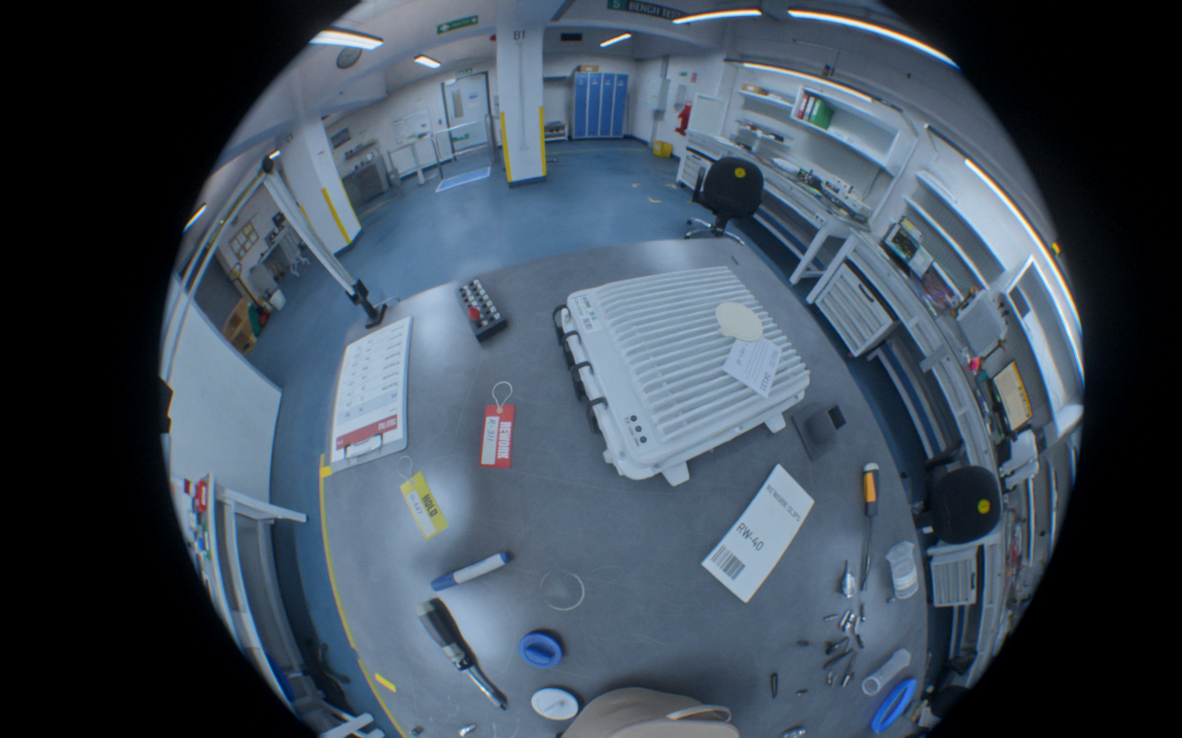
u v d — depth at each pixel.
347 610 0.170
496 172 3.107
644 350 0.358
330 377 1.229
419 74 1.570
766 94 1.543
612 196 2.585
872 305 1.307
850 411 0.447
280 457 0.832
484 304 0.469
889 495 0.353
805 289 2.076
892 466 0.386
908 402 1.371
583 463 0.366
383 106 1.732
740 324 0.385
